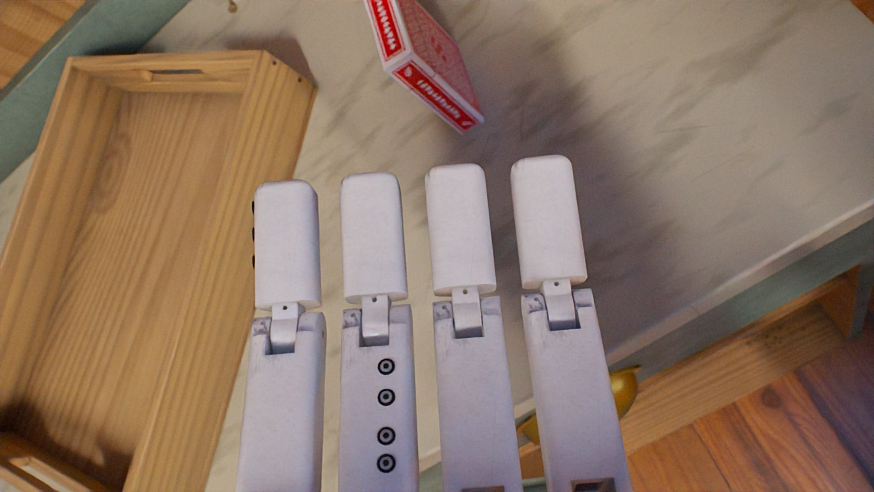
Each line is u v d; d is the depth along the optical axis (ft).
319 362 0.473
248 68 1.598
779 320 3.424
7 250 1.864
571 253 0.476
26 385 1.955
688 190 1.169
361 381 0.447
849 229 1.100
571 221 0.483
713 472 3.674
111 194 1.986
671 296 1.139
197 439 1.508
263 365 0.459
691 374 3.568
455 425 0.426
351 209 0.495
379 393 0.441
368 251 0.486
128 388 1.735
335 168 1.597
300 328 0.478
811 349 3.322
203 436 1.521
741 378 3.445
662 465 3.811
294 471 0.419
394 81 1.572
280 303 0.487
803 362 3.325
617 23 1.319
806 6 1.147
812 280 1.474
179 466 1.476
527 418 1.512
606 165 1.257
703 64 1.212
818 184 1.069
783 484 3.501
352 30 1.685
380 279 0.480
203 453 1.527
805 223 1.065
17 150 2.279
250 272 1.575
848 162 1.056
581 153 1.288
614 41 1.313
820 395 3.517
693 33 1.236
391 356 0.455
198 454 1.516
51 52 2.032
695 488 3.699
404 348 0.460
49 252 1.960
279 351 0.479
